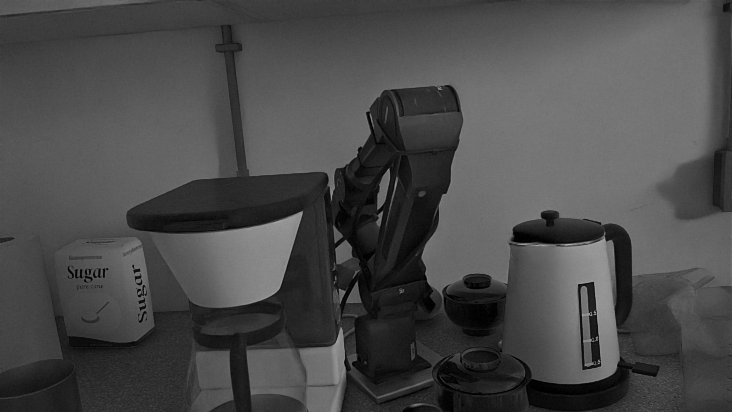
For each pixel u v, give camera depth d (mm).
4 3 803
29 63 1152
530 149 1119
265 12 967
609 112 1096
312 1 886
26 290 912
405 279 837
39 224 1216
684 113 1087
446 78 1104
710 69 1069
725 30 1055
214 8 883
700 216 1122
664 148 1102
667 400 771
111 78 1147
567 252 750
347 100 1124
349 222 978
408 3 988
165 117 1154
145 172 1179
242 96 1136
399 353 865
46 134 1177
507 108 1107
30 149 1186
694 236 1130
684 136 1095
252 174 1165
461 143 1125
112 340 1058
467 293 980
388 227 784
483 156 1127
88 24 953
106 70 1144
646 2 1054
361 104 1124
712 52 1063
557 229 777
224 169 1167
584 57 1080
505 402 682
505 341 828
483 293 973
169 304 1231
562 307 756
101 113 1161
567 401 757
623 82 1084
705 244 1132
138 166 1177
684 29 1059
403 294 855
